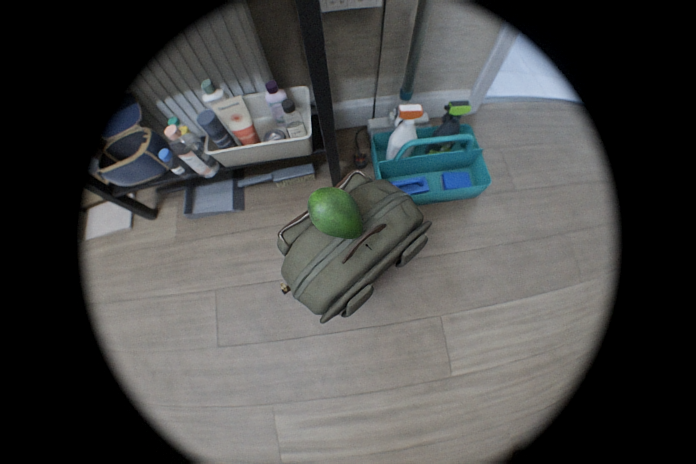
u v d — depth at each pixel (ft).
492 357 2.283
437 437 2.108
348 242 1.231
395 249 1.244
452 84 2.569
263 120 2.219
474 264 2.530
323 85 1.440
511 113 3.033
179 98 1.925
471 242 2.592
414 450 2.085
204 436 2.146
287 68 2.126
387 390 2.245
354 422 2.176
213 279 2.572
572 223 2.610
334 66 2.189
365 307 2.453
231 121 1.761
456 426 2.127
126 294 2.551
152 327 2.449
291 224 1.394
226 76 1.855
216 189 2.839
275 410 2.220
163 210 2.811
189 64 1.651
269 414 2.210
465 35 1.959
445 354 2.312
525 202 2.694
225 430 2.168
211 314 2.476
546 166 2.813
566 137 2.930
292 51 1.965
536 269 2.490
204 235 2.706
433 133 2.520
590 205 2.663
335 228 1.022
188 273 2.597
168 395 2.257
